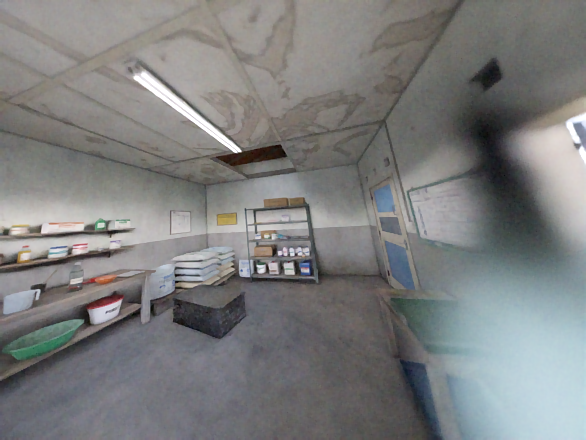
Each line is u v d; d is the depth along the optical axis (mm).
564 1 467
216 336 1481
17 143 1475
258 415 866
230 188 3651
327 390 967
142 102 1207
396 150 1530
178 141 1797
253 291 2399
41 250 1509
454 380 974
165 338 1515
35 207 1514
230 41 841
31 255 1454
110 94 1117
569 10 461
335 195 3014
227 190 3665
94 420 895
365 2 723
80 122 1379
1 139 1401
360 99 1334
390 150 1646
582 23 444
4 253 1334
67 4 665
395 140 1518
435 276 1254
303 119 1552
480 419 788
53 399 1024
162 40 816
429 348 674
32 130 1440
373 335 1376
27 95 1073
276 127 1655
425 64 1014
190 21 743
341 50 926
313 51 921
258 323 1643
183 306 1728
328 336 1400
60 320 1550
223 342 1414
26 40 777
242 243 3386
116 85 1051
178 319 1743
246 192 3527
